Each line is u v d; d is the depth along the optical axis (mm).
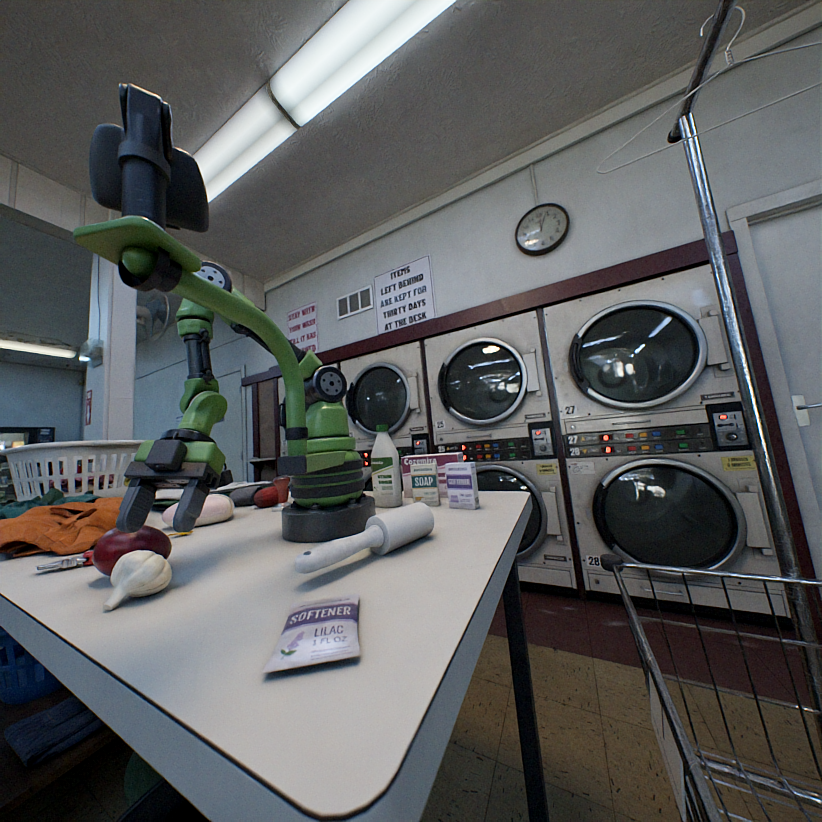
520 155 2092
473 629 249
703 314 1569
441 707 182
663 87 1721
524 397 1948
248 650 231
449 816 804
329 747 150
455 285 2285
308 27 1392
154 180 243
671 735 312
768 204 1486
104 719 219
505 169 2137
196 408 444
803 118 1457
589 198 1883
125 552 385
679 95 1697
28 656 1039
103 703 222
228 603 309
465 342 2154
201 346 467
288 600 305
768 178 1502
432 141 1970
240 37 1406
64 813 889
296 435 396
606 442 1739
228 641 245
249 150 1845
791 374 1472
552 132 1978
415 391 2326
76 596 359
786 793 480
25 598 366
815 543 1343
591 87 1736
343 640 221
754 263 1496
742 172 1550
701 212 630
